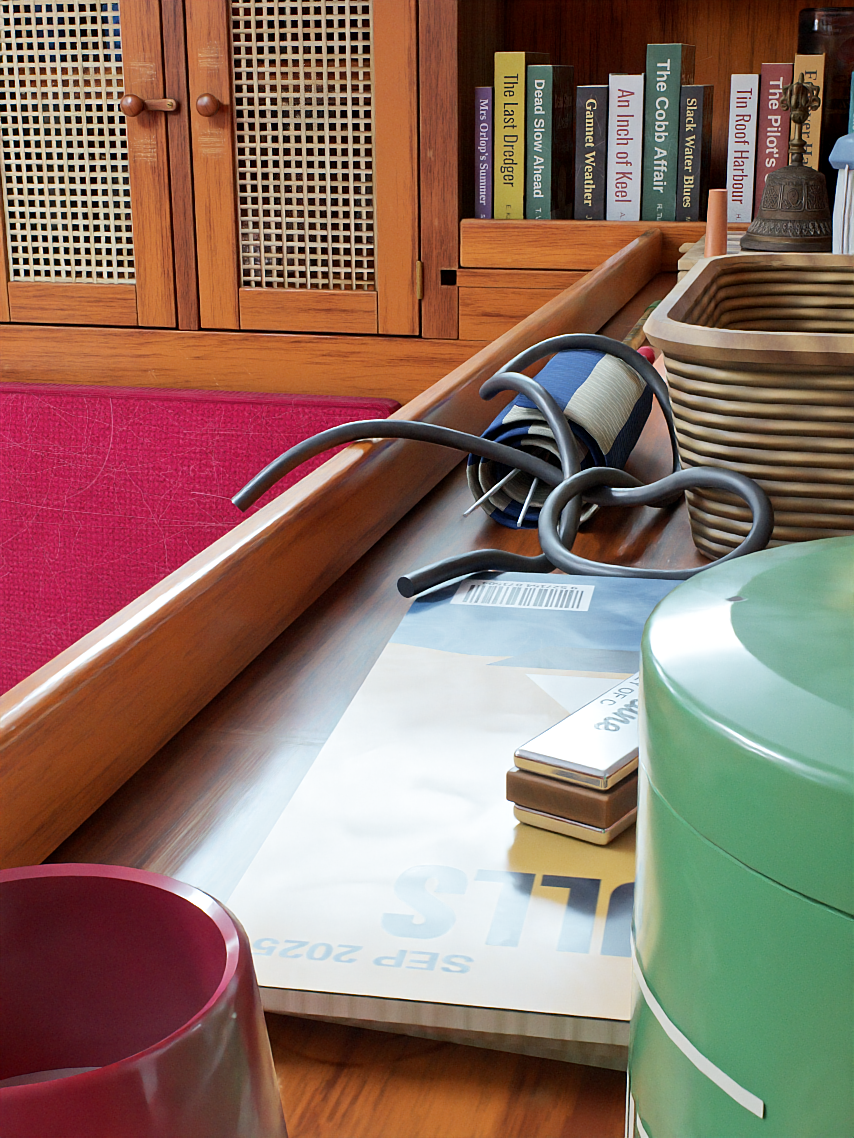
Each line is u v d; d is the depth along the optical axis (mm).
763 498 586
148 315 1736
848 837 149
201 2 1624
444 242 1630
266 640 539
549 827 377
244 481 1682
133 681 438
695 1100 176
